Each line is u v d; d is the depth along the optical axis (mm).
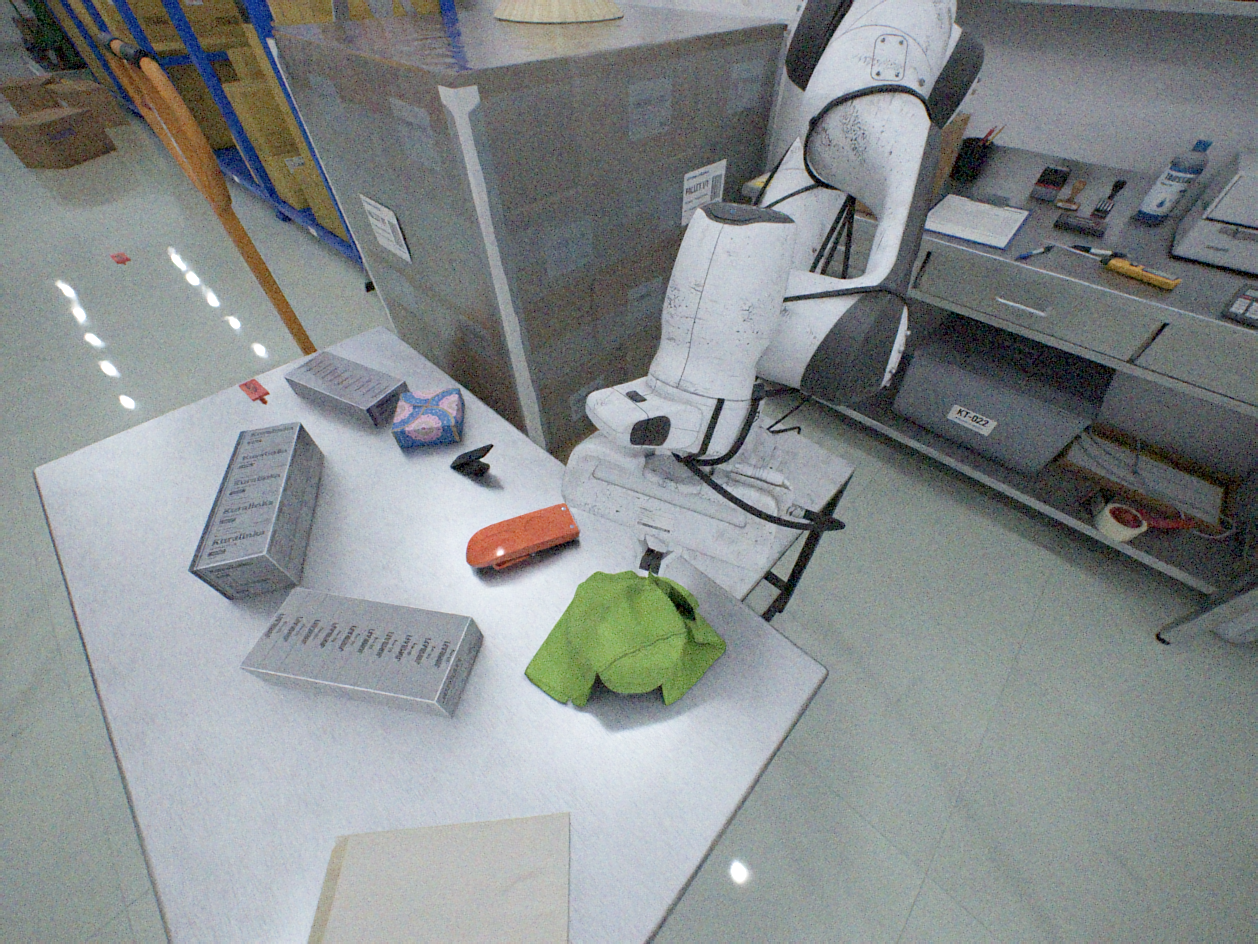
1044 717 1245
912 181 394
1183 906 1003
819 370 385
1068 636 1389
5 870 1035
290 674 498
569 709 530
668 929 977
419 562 654
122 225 3318
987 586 1496
